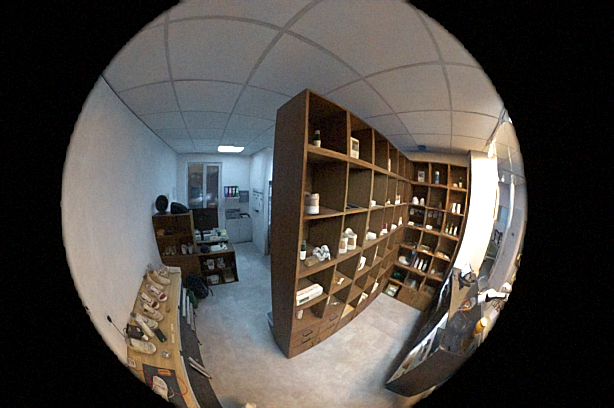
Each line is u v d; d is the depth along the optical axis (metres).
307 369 0.849
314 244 1.151
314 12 0.178
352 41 0.331
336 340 1.269
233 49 0.408
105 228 0.388
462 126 0.520
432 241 1.633
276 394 0.475
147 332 0.313
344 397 0.362
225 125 1.661
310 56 0.514
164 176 2.115
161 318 0.541
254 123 1.673
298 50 0.468
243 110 1.267
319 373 0.778
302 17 0.218
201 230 2.367
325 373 0.769
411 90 0.547
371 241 1.257
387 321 1.405
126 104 0.377
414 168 1.906
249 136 2.263
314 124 1.054
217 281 2.246
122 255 0.582
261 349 1.114
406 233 2.095
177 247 1.852
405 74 0.427
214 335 1.154
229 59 0.488
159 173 1.814
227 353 0.936
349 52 0.423
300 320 1.052
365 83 0.681
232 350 1.004
